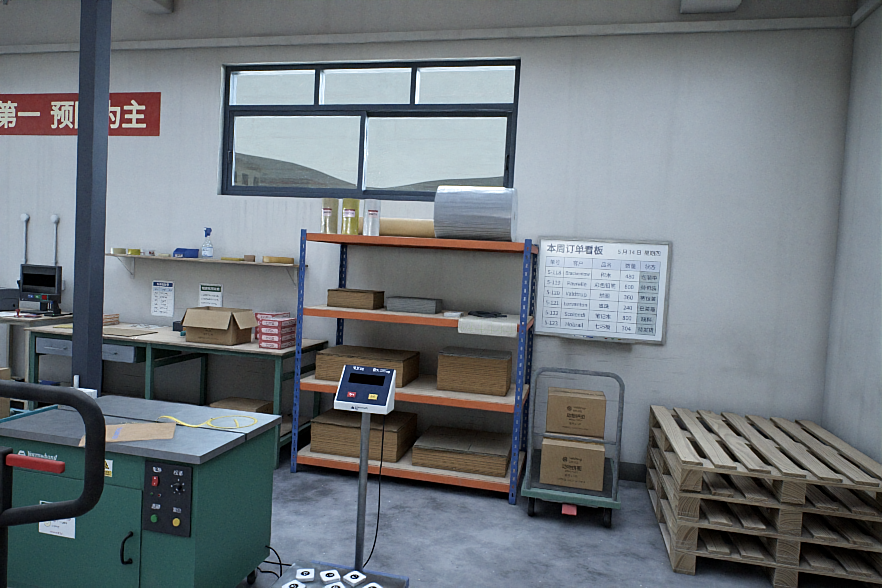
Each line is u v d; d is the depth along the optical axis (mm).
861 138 3504
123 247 4938
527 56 4143
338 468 3814
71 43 4938
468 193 3712
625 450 4084
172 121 4794
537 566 2839
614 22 4006
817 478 2717
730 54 3852
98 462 913
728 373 3919
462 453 3734
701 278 3937
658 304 3990
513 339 4232
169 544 2065
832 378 3682
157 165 4839
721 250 3904
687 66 3912
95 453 909
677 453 2943
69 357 5098
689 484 2821
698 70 3898
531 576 2744
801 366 3820
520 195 4186
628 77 3998
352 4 4418
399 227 4082
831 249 3758
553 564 2867
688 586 2732
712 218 3909
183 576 2057
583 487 3376
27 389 931
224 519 2208
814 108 3753
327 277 4537
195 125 4748
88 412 907
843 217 3676
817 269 3780
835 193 3743
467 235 3746
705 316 3939
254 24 4602
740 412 3911
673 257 3972
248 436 2298
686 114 3924
